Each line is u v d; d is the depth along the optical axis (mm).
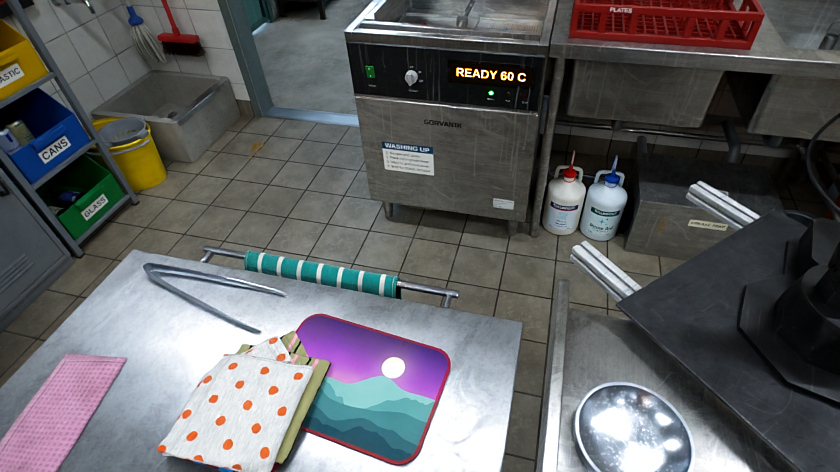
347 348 698
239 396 625
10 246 1757
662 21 1499
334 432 611
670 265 1904
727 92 2086
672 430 590
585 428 596
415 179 1899
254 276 809
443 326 724
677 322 672
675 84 1502
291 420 606
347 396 645
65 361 699
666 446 582
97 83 2487
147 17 2569
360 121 1774
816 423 565
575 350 687
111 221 2210
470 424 615
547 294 1822
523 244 2015
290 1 4102
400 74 1596
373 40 1551
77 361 698
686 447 568
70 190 2265
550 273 1896
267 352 681
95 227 2092
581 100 1617
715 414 614
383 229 2109
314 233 2106
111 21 2511
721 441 589
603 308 1767
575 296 1811
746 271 733
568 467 574
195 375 679
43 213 1867
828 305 585
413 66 1565
